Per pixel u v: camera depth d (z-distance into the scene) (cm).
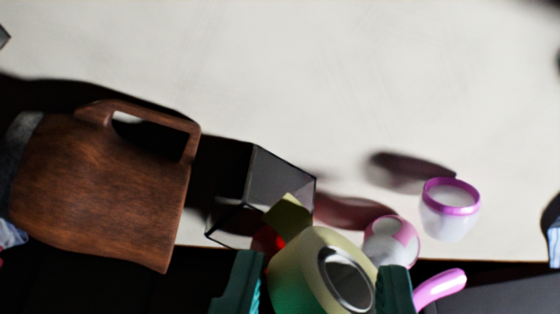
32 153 41.5
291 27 39.7
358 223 57.9
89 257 221.6
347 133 47.5
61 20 41.6
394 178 51.4
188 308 195.4
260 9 38.8
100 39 42.7
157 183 44.8
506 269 81.4
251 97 45.7
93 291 203.6
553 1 34.7
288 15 38.9
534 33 37.0
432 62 40.4
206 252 210.2
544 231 55.1
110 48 43.4
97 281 206.9
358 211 56.2
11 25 42.5
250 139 49.8
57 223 42.1
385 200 54.2
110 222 43.2
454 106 43.5
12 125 42.6
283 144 49.7
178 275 206.3
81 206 42.1
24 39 43.6
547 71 39.3
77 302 200.4
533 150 46.0
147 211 43.9
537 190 50.1
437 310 84.6
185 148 47.3
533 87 40.7
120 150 45.3
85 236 43.4
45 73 46.4
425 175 50.5
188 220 61.7
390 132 46.8
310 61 41.9
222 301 16.4
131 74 45.3
